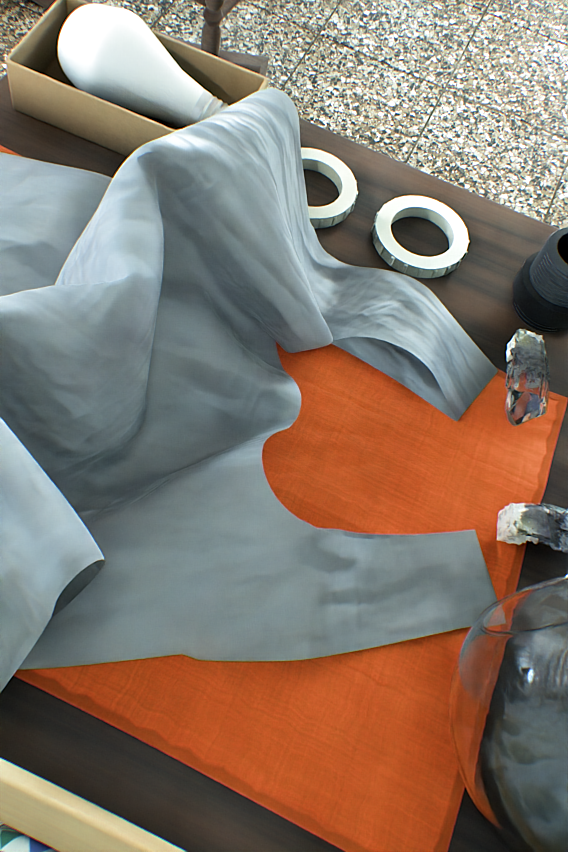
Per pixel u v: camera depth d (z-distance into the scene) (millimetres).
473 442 477
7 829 331
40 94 527
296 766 378
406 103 1898
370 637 409
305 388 477
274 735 382
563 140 1920
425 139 1850
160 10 1911
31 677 378
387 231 537
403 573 426
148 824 358
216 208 421
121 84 520
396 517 446
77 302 366
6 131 537
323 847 365
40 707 373
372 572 422
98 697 378
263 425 453
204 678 389
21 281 471
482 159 1848
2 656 338
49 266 481
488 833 379
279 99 467
